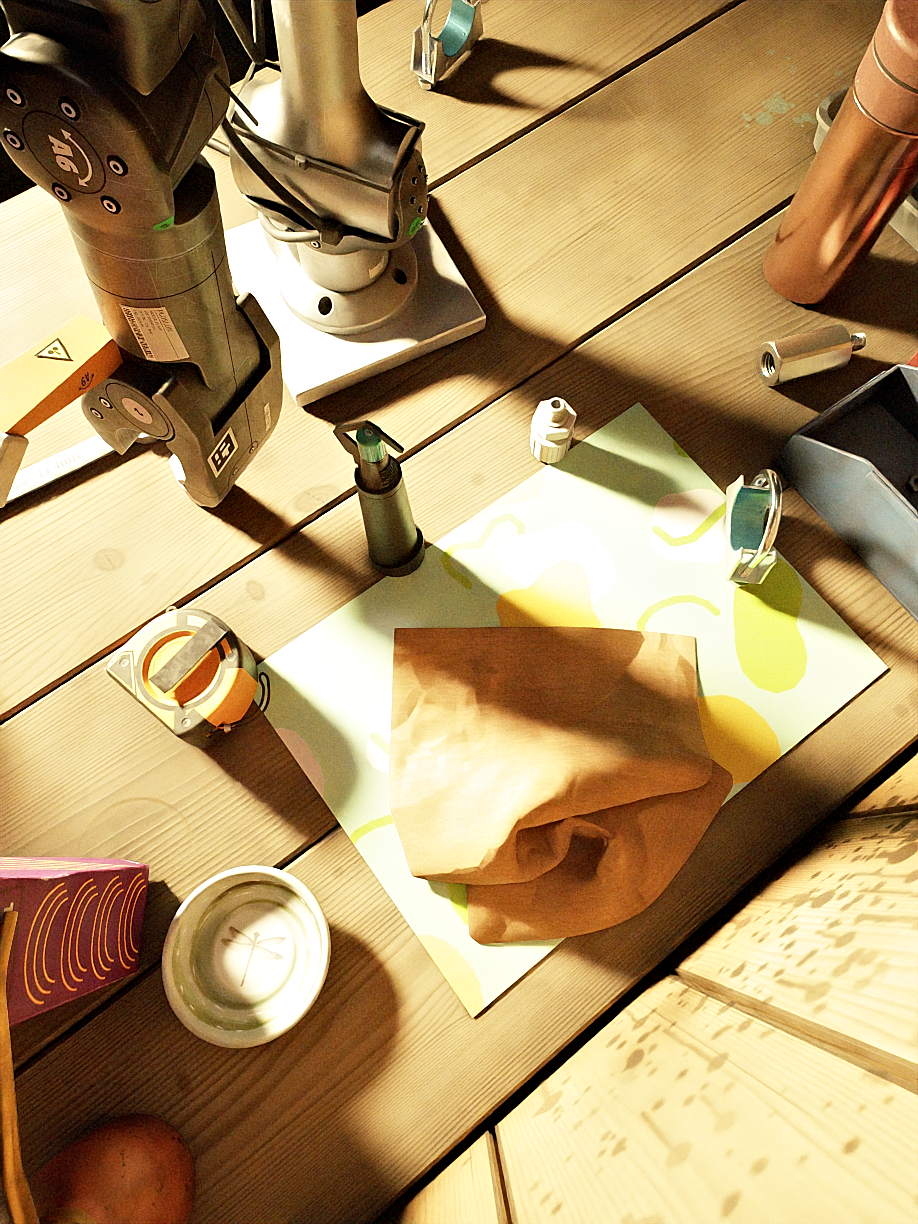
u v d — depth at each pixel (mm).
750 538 572
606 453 610
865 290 660
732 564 557
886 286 662
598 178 689
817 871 474
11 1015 357
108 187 314
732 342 643
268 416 508
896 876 382
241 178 528
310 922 495
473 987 498
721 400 627
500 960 503
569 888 506
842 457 545
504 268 660
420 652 559
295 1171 469
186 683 508
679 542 590
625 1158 329
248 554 581
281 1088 481
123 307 381
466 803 493
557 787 482
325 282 596
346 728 544
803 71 728
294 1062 485
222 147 681
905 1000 285
